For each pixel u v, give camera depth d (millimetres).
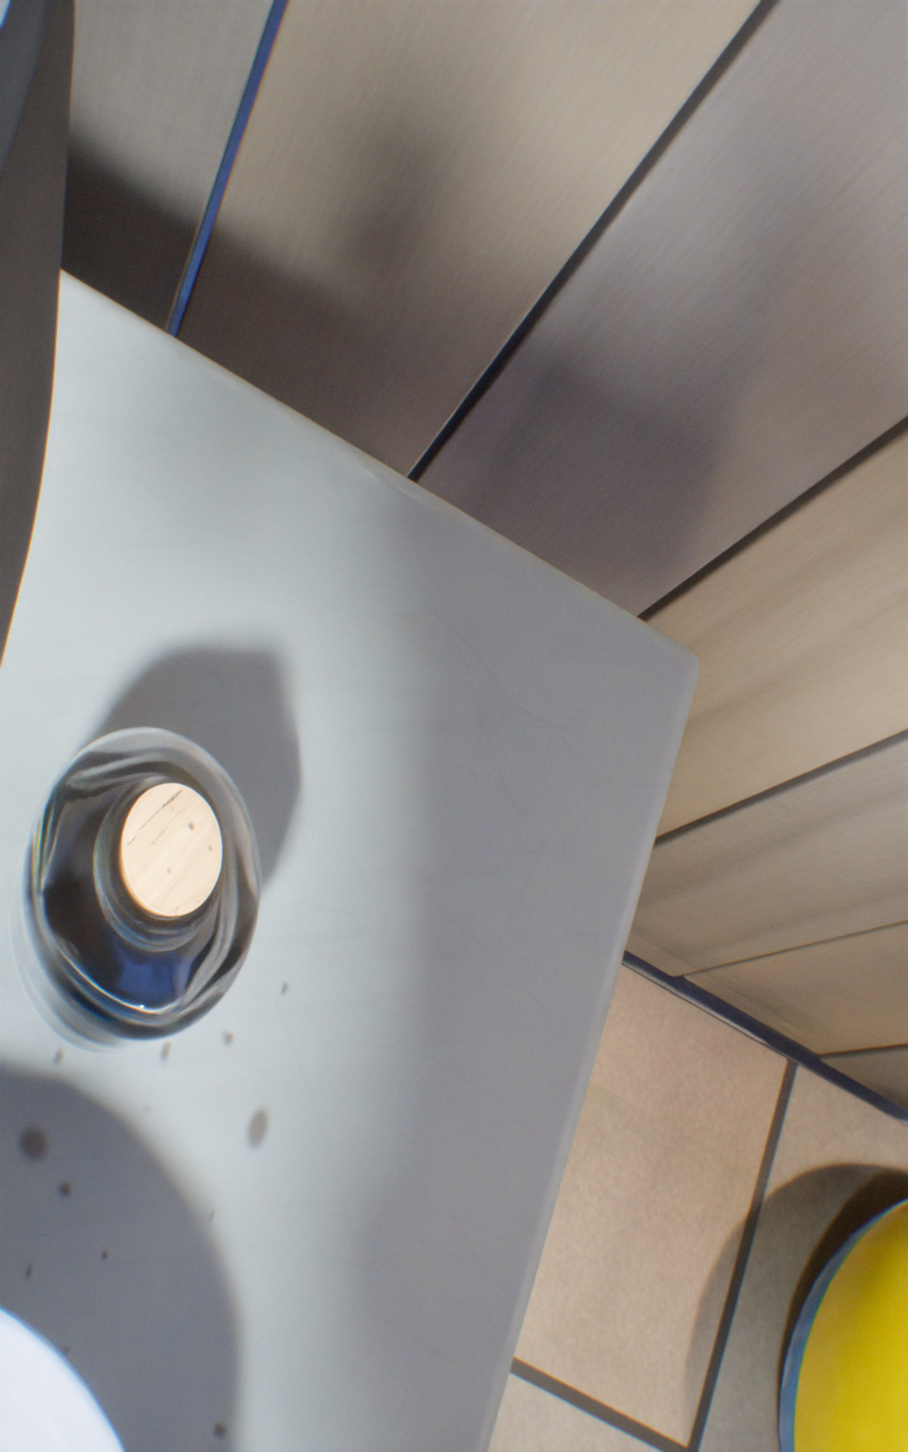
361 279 681
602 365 660
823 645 768
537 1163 432
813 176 524
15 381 84
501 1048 432
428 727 436
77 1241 407
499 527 810
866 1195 1350
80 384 425
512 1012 434
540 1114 433
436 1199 426
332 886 427
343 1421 416
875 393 600
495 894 436
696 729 904
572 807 442
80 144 686
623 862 443
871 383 597
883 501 652
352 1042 425
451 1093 429
